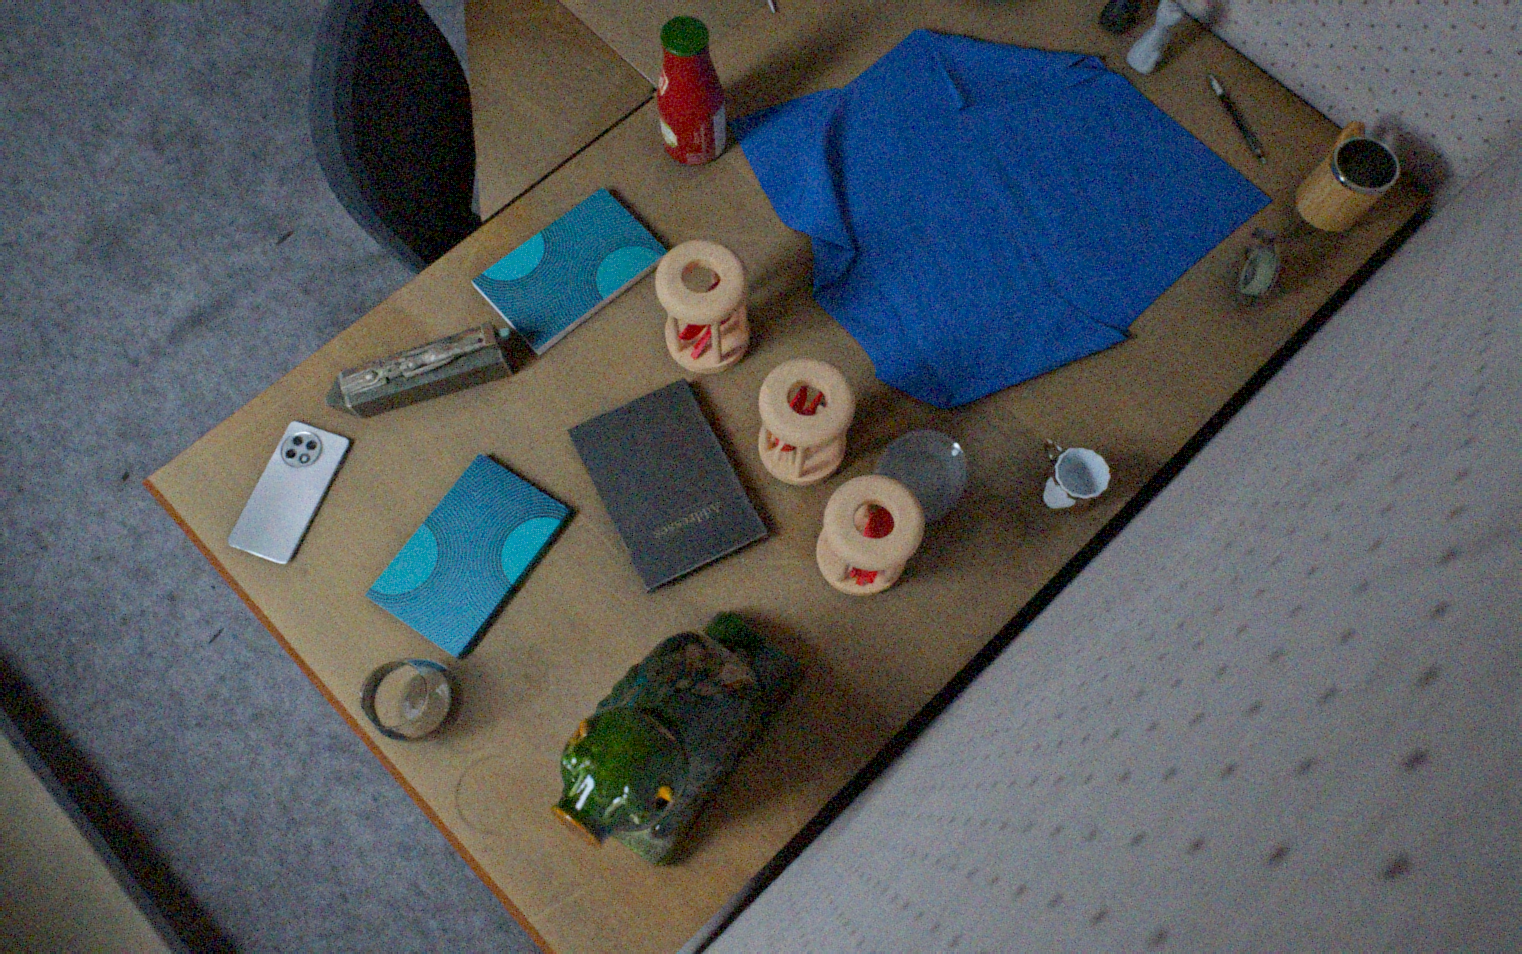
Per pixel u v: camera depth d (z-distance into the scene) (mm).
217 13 2312
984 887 365
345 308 2095
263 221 2152
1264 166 1407
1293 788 221
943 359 1304
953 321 1321
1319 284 1352
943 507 1246
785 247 1351
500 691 1166
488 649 1181
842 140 1401
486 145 1388
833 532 1069
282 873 1763
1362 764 204
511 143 1390
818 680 1179
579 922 1094
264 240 2139
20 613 1890
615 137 1397
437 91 1439
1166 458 1272
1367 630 265
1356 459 457
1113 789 335
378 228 1296
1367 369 668
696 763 932
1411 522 311
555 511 1217
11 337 2058
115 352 2053
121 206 2155
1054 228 1366
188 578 1917
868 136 1404
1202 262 1358
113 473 1976
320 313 2090
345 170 1237
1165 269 1351
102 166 2184
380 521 1224
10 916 1526
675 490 1222
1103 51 1460
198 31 2296
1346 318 1149
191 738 1828
